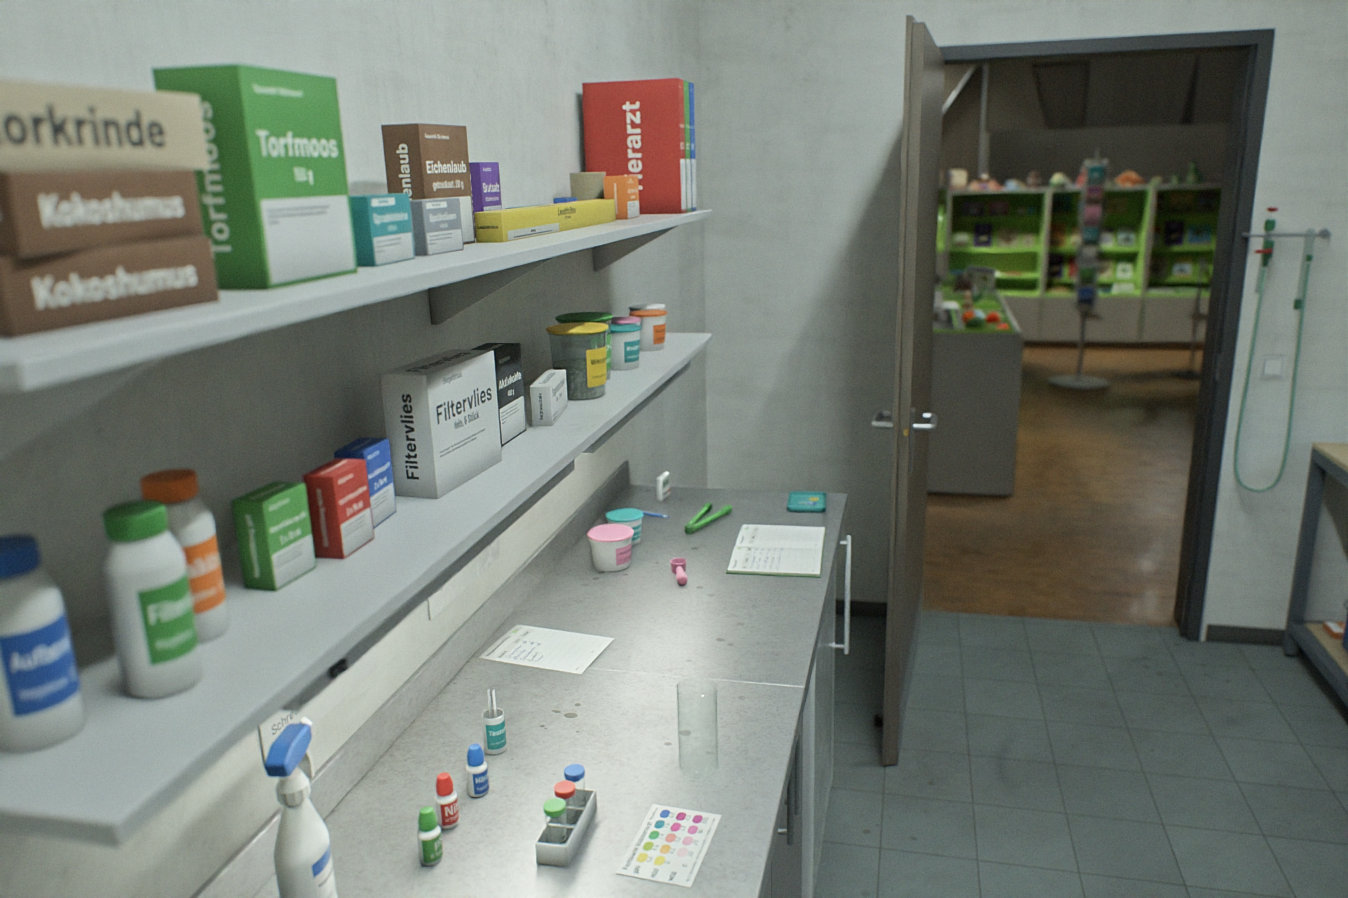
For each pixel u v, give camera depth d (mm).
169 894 1127
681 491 2793
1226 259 3441
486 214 1522
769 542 2359
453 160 1456
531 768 1510
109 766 753
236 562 1150
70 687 789
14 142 687
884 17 3464
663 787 1454
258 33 1224
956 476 5476
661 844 1329
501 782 1477
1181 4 3256
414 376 1315
